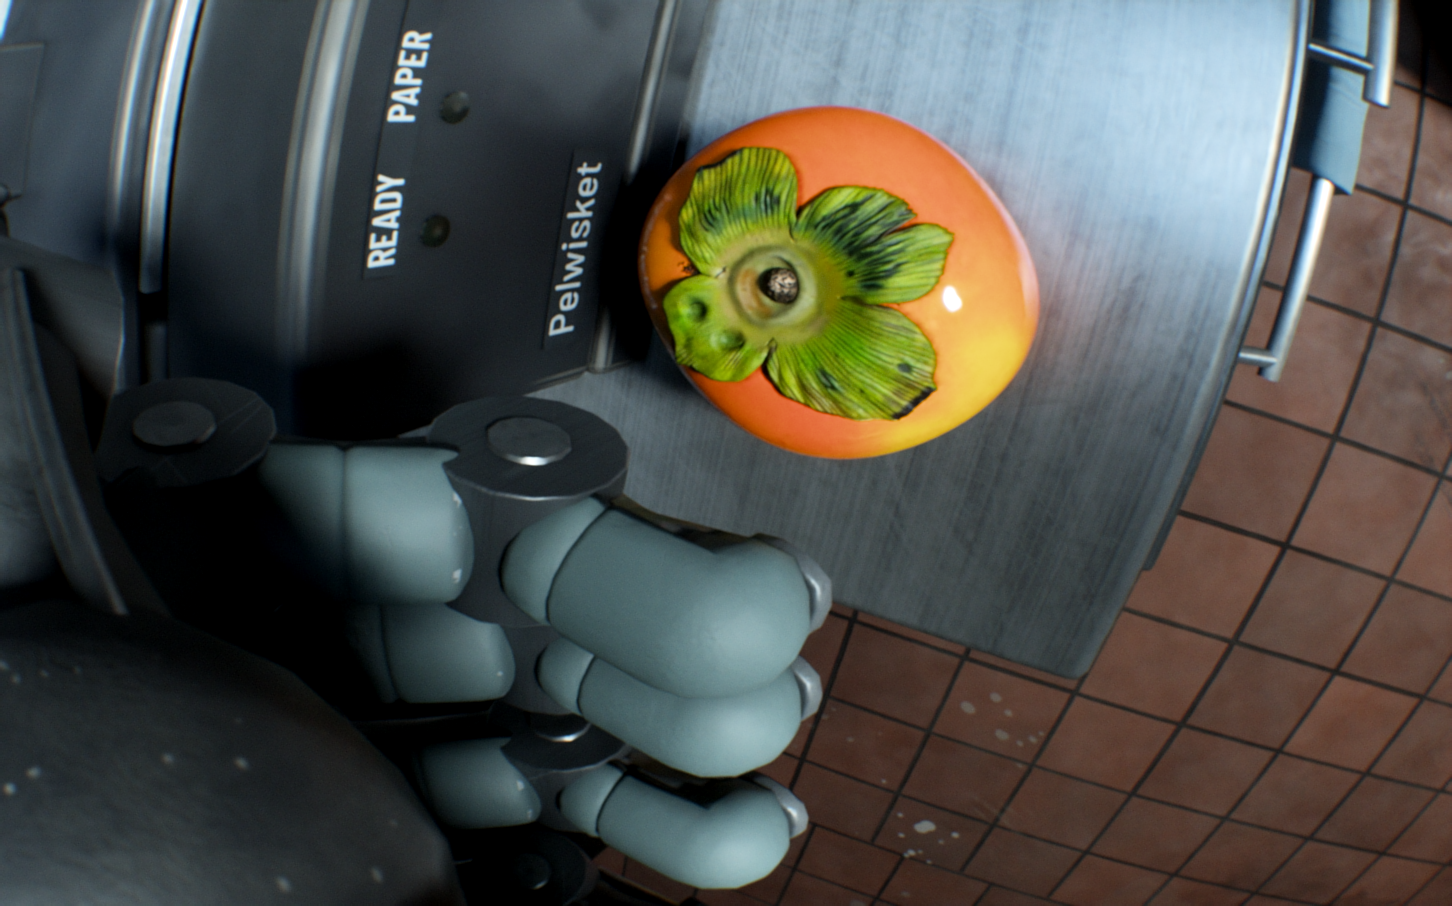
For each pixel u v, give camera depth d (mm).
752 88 203
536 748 92
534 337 192
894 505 221
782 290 157
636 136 197
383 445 70
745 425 178
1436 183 681
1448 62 617
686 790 89
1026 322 157
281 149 124
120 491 55
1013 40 173
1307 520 864
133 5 120
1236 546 912
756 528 241
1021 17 170
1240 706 956
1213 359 177
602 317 216
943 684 1138
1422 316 737
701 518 248
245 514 63
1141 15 157
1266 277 814
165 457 61
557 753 92
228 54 125
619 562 68
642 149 199
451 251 159
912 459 216
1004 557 212
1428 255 713
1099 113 170
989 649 222
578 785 91
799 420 167
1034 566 210
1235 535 910
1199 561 938
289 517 64
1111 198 176
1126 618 998
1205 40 153
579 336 207
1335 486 838
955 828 1204
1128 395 188
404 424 167
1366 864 905
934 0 177
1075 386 193
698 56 206
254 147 127
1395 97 670
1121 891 1108
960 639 225
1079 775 1086
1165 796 1035
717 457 240
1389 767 868
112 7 121
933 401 159
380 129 131
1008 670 1089
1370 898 908
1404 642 832
